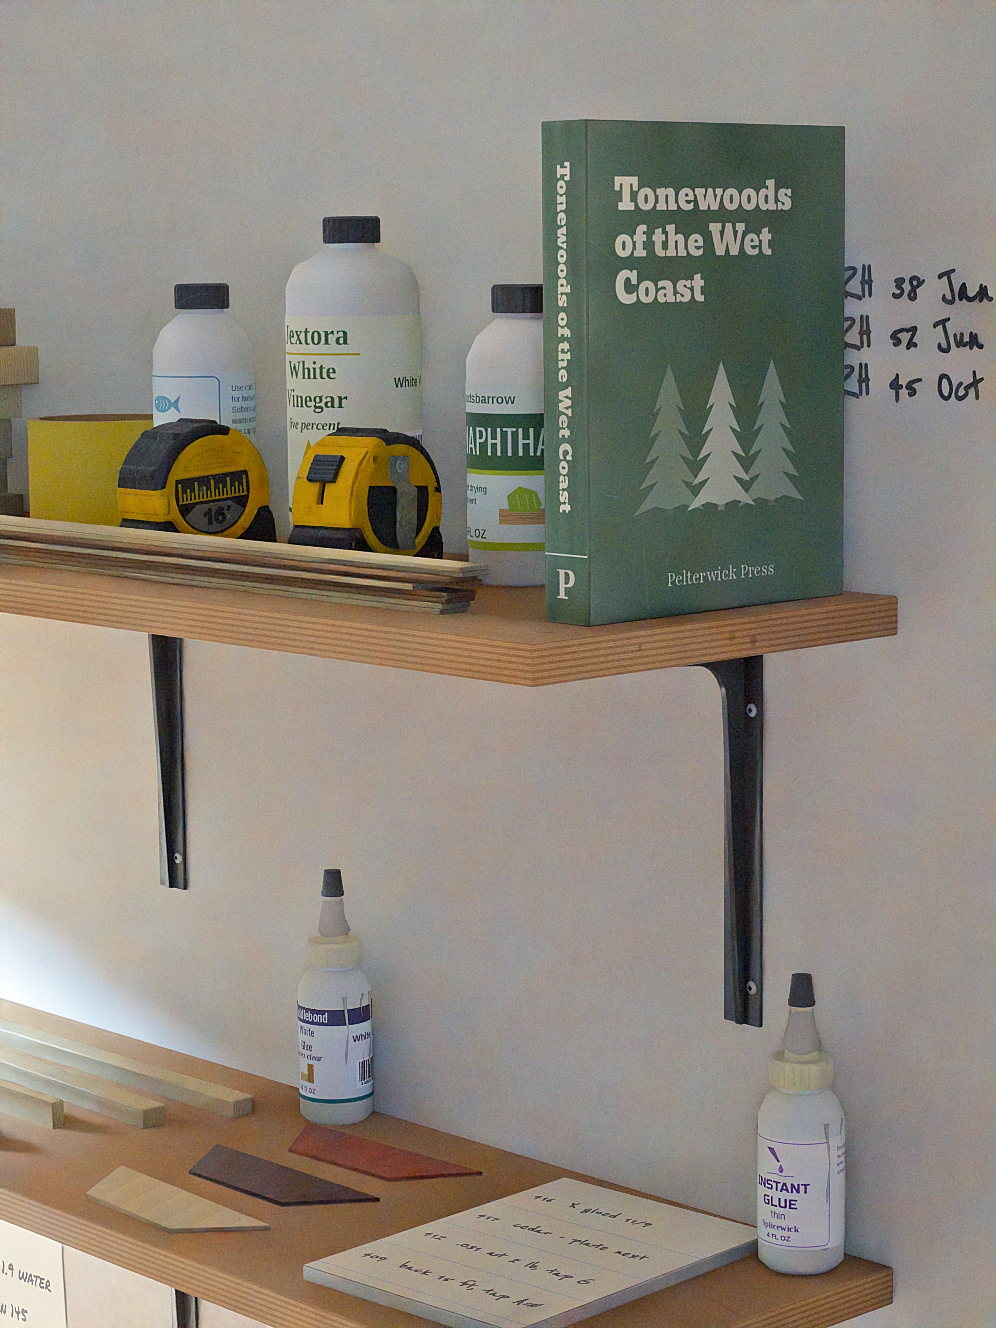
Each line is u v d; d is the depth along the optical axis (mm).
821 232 1437
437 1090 1755
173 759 1903
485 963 1713
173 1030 1938
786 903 1541
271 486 1810
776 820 1541
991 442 1418
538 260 1626
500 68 1632
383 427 1600
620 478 1362
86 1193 1633
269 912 1853
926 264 1435
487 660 1327
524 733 1671
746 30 1503
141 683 1926
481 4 1638
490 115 1642
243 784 1859
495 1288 1463
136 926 1956
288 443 1626
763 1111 1500
